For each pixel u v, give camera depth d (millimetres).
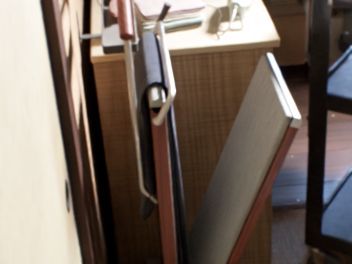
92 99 2436
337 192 2467
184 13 2119
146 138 1723
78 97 1875
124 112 2134
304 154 3018
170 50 2041
